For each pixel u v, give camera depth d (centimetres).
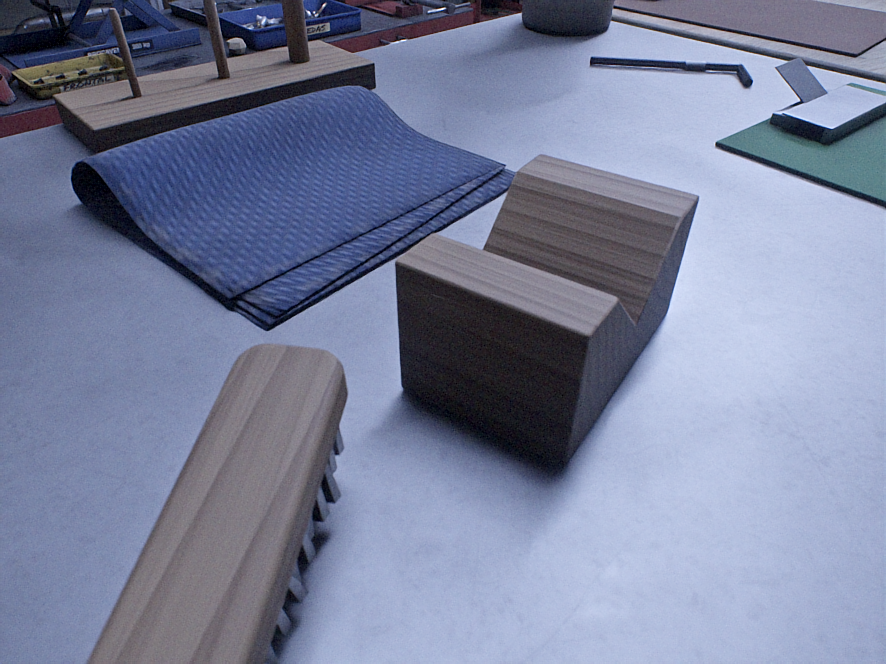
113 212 29.7
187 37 158.6
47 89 129.4
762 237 29.3
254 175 31.4
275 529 12.6
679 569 16.4
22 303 24.9
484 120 40.1
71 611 15.4
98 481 18.3
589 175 22.5
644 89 44.9
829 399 21.2
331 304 25.0
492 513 17.6
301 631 15.0
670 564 16.5
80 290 25.6
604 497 18.1
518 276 17.5
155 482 18.3
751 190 32.9
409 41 53.8
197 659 10.9
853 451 19.4
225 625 11.3
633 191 21.5
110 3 310.9
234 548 12.3
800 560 16.6
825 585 16.0
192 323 24.0
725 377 22.0
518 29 57.1
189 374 21.9
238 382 15.1
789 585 16.0
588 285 20.9
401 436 19.8
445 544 16.9
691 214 21.2
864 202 32.0
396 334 23.6
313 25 163.5
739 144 36.8
